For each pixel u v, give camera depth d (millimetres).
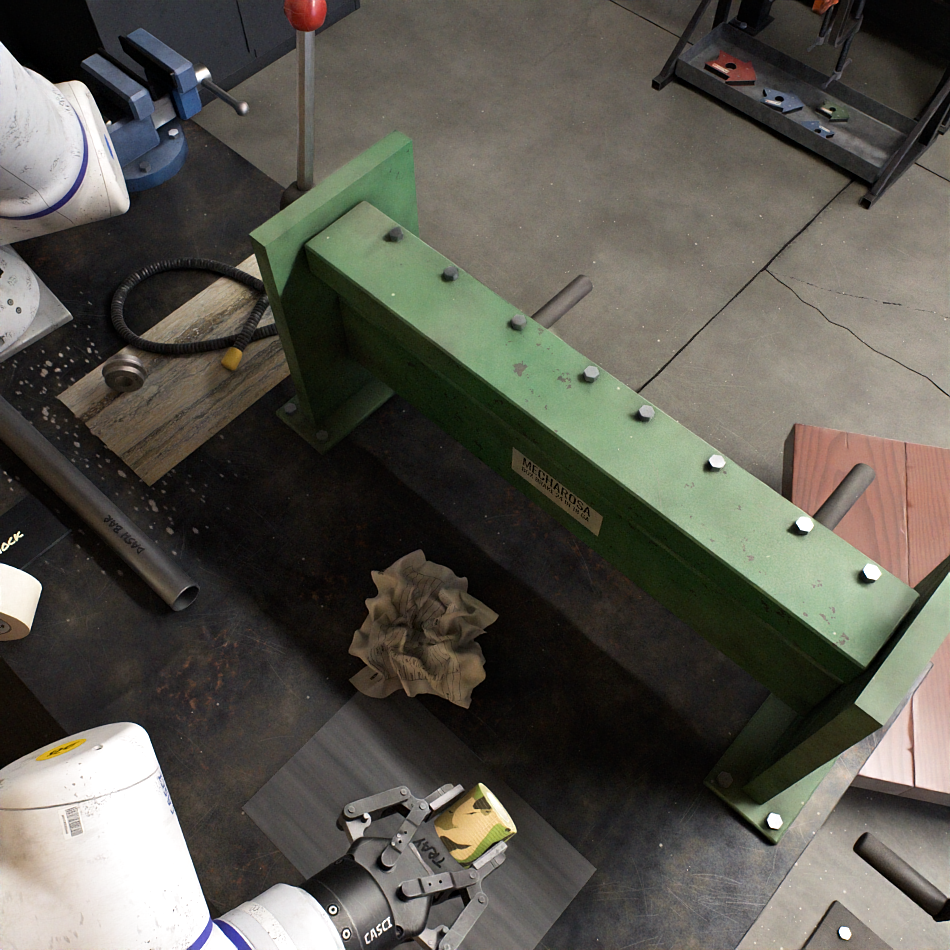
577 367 831
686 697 991
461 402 963
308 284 958
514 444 940
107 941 522
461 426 1006
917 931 1686
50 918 517
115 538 1046
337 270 890
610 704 987
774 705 976
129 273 1288
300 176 904
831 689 812
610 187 2624
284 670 1007
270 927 604
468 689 965
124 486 1120
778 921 1695
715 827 926
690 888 898
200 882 902
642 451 787
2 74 740
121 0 2365
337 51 2924
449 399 980
